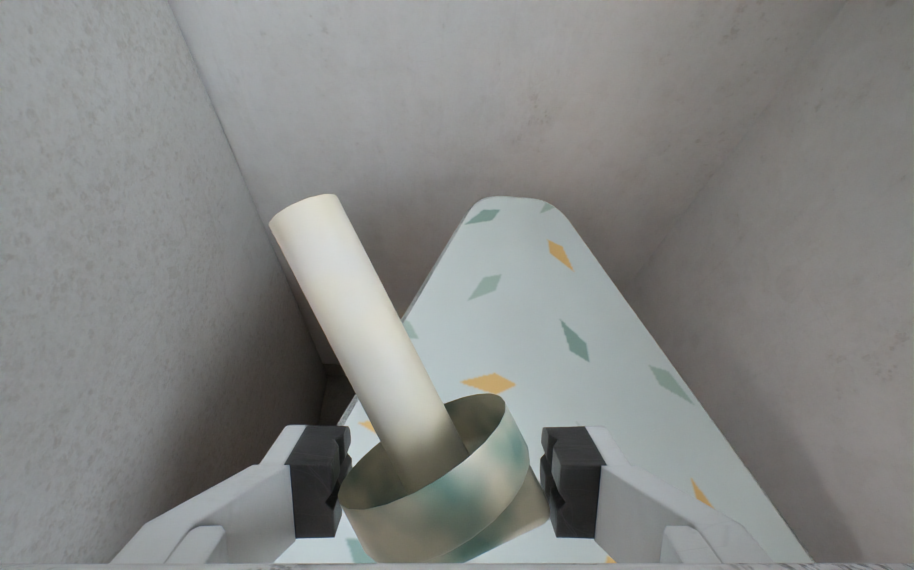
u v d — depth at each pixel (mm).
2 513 274
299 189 616
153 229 406
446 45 443
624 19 419
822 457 399
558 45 441
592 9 412
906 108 346
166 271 430
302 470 86
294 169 585
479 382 307
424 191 615
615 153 553
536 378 313
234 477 81
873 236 366
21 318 278
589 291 362
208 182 500
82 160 319
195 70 459
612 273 776
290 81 478
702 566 54
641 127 520
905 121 346
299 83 480
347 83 479
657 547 76
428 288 350
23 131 272
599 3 407
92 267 335
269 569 53
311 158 568
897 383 340
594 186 601
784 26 422
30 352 286
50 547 312
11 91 263
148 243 400
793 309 441
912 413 329
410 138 539
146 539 65
